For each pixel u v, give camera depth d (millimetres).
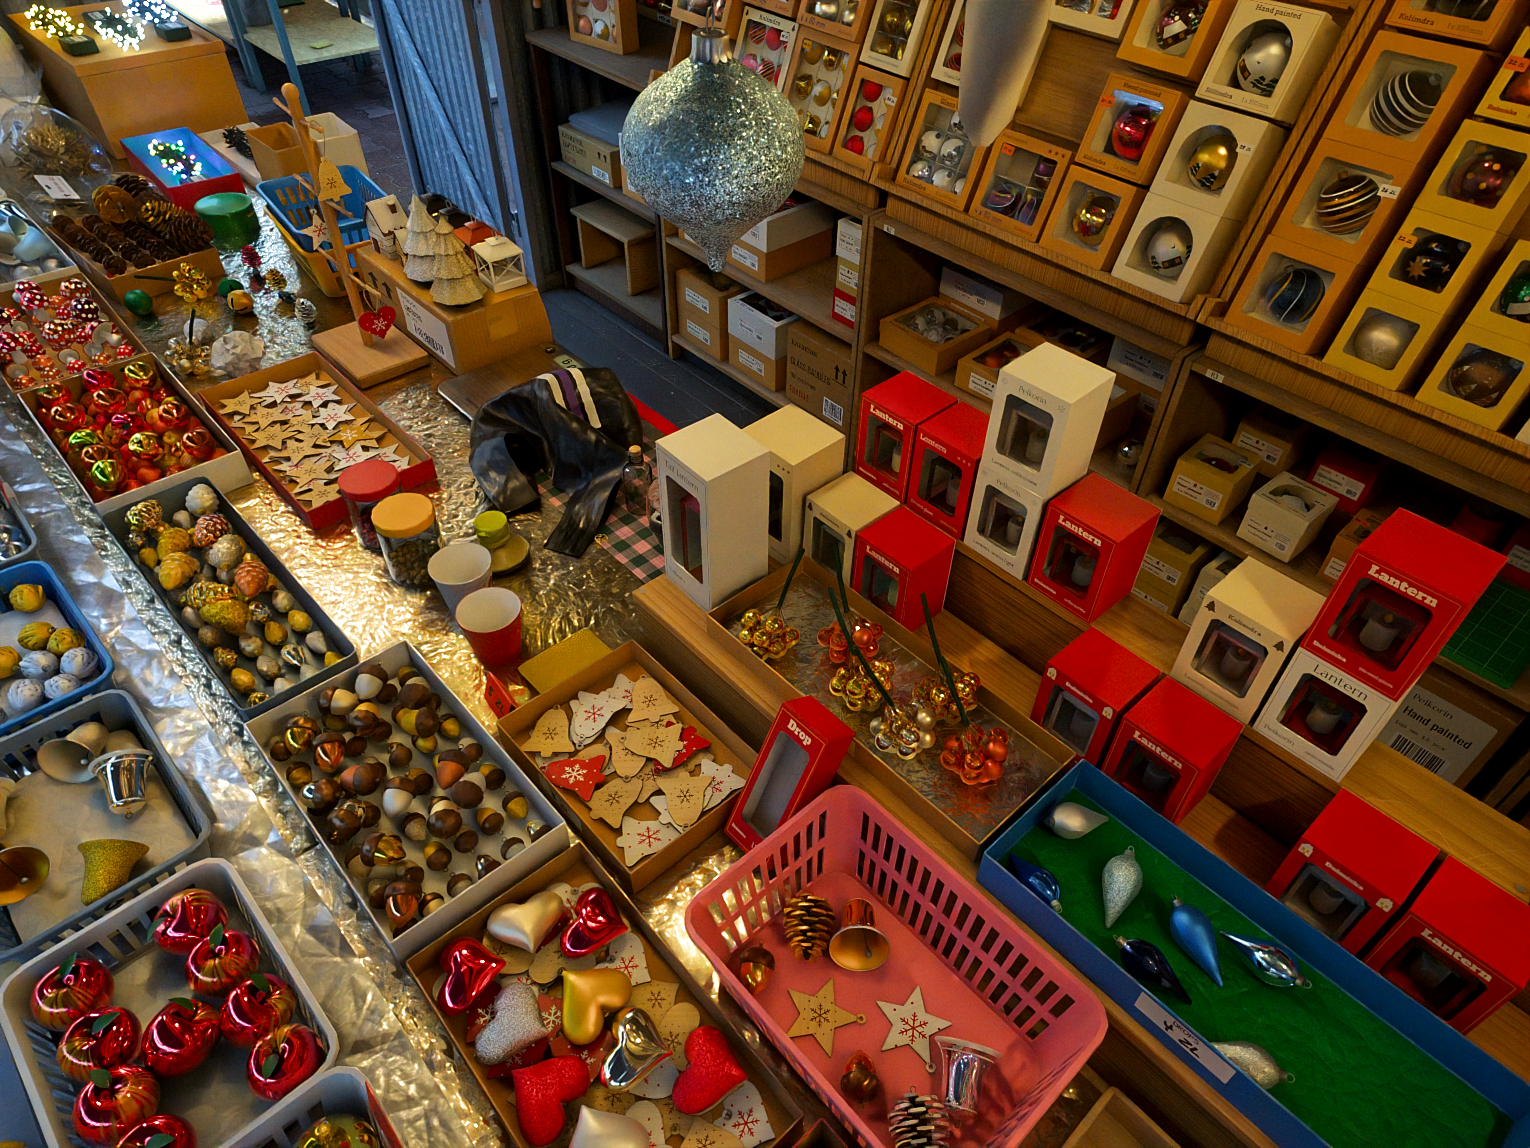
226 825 995
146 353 1534
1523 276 1602
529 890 935
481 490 1388
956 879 848
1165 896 846
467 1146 791
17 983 826
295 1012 859
